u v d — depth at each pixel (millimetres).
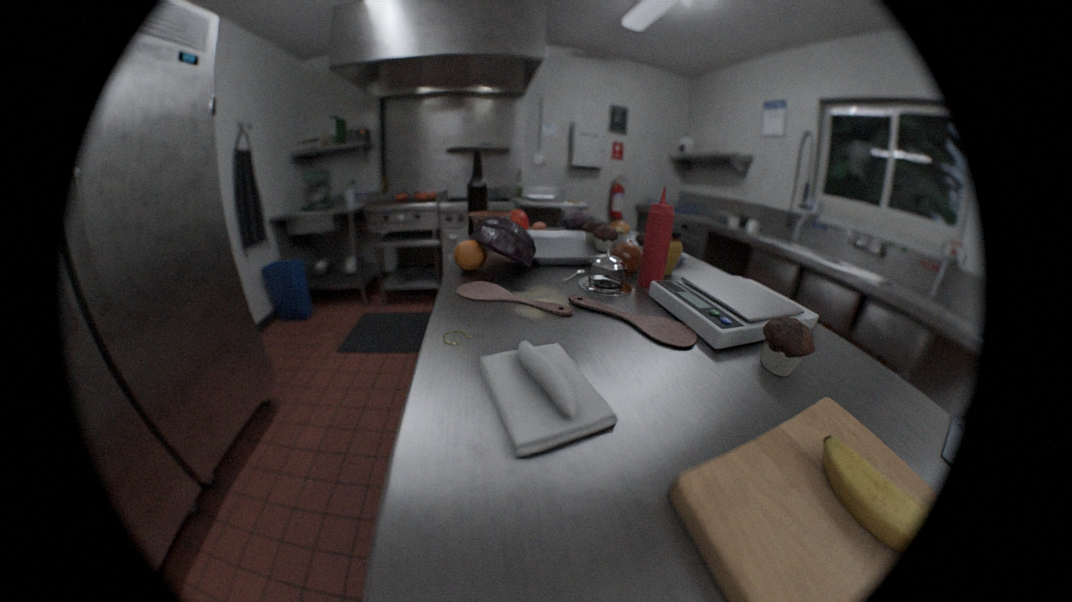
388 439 1124
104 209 259
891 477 86
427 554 122
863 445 126
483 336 362
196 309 666
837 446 118
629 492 165
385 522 137
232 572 382
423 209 2078
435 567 115
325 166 2417
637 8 1371
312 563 542
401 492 160
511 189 2801
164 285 517
